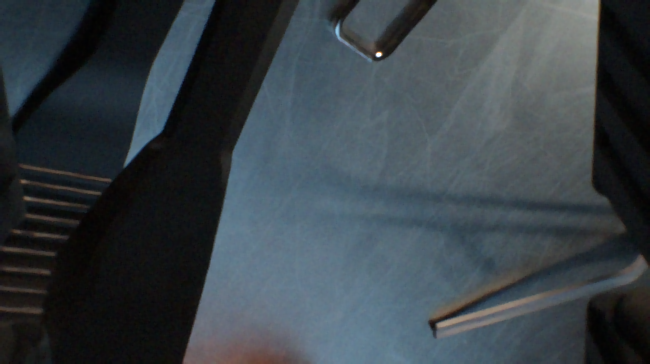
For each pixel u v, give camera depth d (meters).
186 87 0.281
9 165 0.090
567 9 0.408
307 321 0.443
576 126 0.451
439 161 0.424
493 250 0.474
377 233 0.432
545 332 0.533
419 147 0.414
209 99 0.282
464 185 0.440
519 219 0.470
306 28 0.356
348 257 0.432
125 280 0.292
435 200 0.437
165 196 0.289
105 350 0.295
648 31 0.075
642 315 0.092
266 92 0.364
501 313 0.493
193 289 0.306
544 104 0.434
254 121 0.369
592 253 0.512
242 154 0.375
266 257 0.410
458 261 0.467
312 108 0.377
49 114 0.326
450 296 0.479
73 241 0.290
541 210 0.474
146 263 0.294
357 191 0.412
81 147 0.338
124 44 0.320
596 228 0.501
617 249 0.520
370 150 0.403
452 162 0.428
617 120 0.084
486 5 0.388
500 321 0.509
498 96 0.418
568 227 0.490
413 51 0.384
